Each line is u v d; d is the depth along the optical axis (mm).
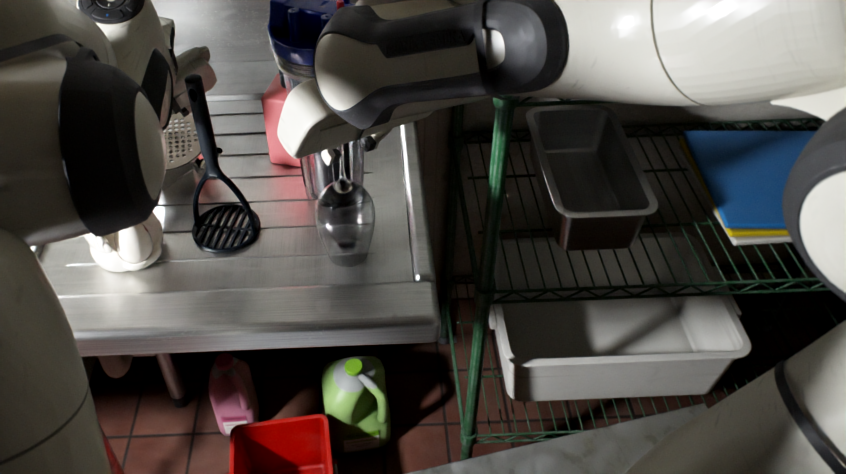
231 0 1320
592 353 1659
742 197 1320
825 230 310
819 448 432
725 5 362
